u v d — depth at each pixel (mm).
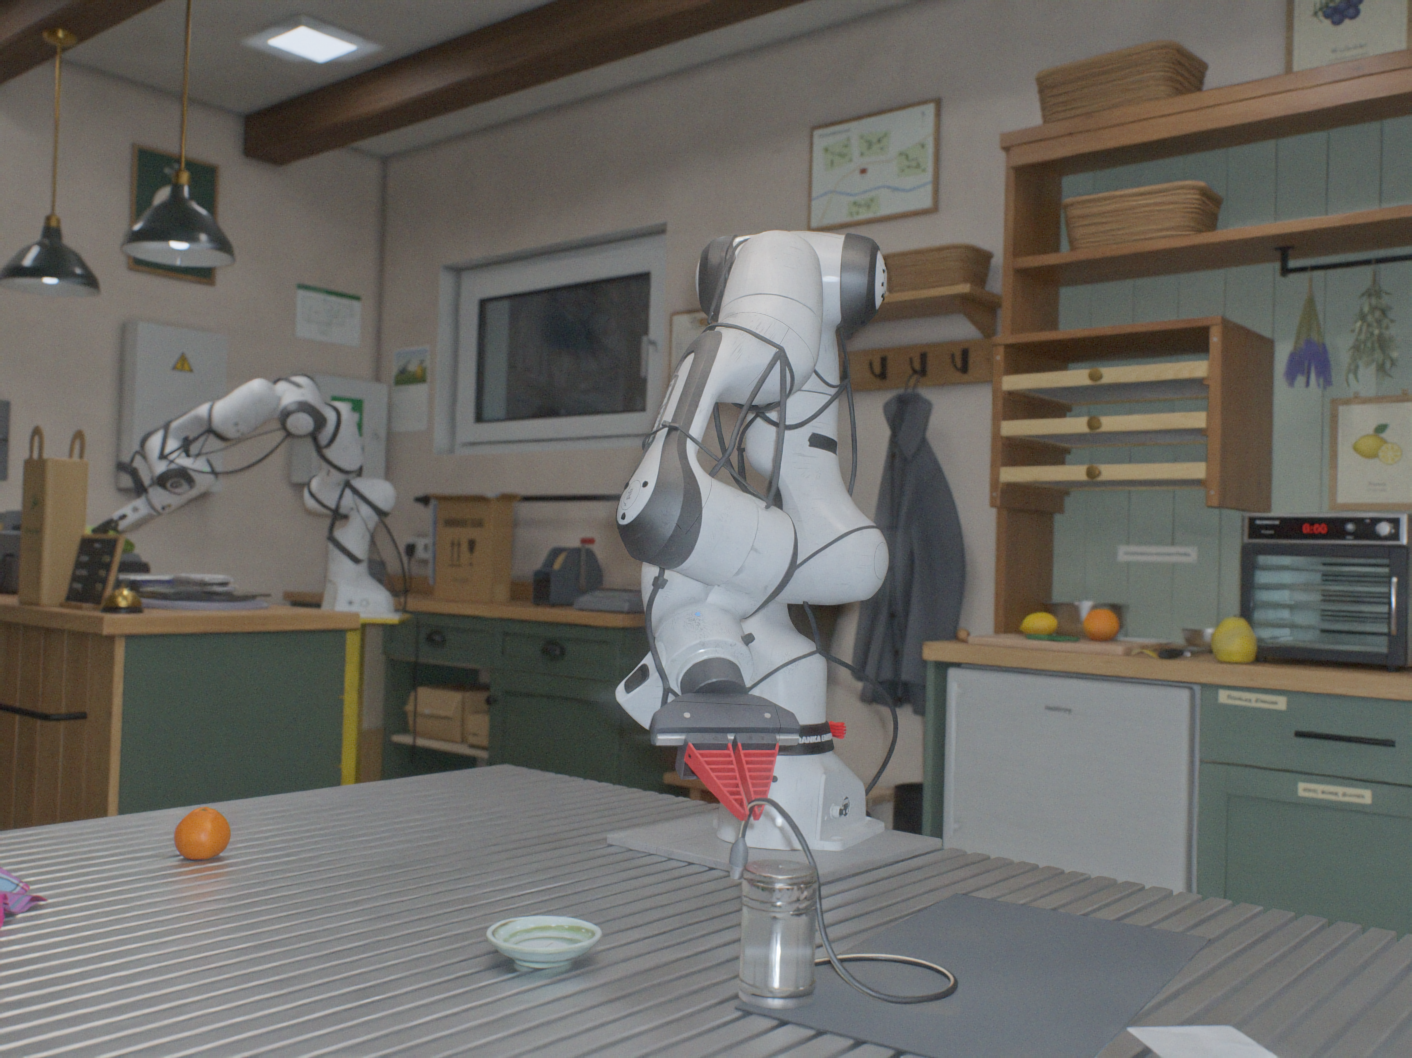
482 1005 990
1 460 4228
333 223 5246
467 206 5066
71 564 3015
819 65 3988
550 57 3869
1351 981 1136
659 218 4400
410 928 1174
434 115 4417
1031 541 3319
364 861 1425
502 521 4572
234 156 4917
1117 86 3074
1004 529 3214
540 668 4054
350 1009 973
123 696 2724
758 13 3512
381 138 5171
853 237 1465
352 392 5145
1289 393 3048
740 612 1265
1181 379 2867
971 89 3642
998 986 1054
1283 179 3075
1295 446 3035
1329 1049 971
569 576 4342
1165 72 3013
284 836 1529
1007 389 3119
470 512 4598
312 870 1376
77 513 3024
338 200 5263
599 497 4433
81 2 3560
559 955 1058
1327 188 3012
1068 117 3166
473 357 5133
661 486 1182
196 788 2848
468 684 4743
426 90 4215
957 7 3681
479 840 1548
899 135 3776
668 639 1222
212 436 4744
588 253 4758
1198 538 3172
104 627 2673
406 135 5124
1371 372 2786
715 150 4248
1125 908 1318
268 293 5029
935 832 2979
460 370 5183
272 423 5046
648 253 4537
